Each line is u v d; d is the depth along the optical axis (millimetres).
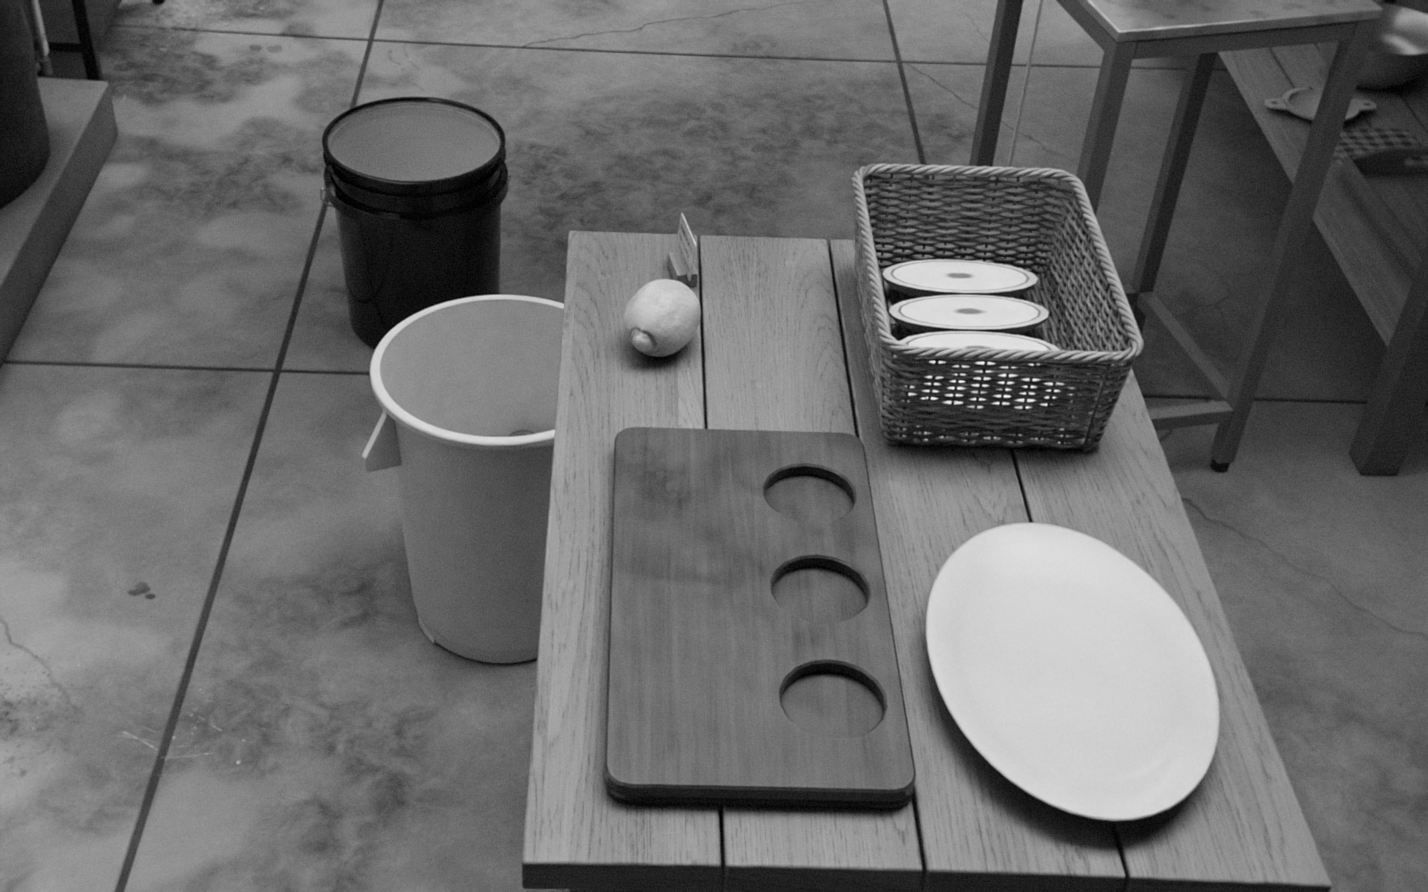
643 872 1314
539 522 2334
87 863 2220
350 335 3140
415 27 4138
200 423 2920
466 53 4047
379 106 3069
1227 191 3707
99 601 2581
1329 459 2996
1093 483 1693
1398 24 3668
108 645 2513
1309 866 1344
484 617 2441
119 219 3404
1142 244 3099
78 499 2756
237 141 3667
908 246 1954
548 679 1451
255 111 3772
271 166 3595
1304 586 2739
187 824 2272
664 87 3968
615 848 1318
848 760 1369
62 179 3303
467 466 2254
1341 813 2386
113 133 3617
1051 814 1367
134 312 3162
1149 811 1341
